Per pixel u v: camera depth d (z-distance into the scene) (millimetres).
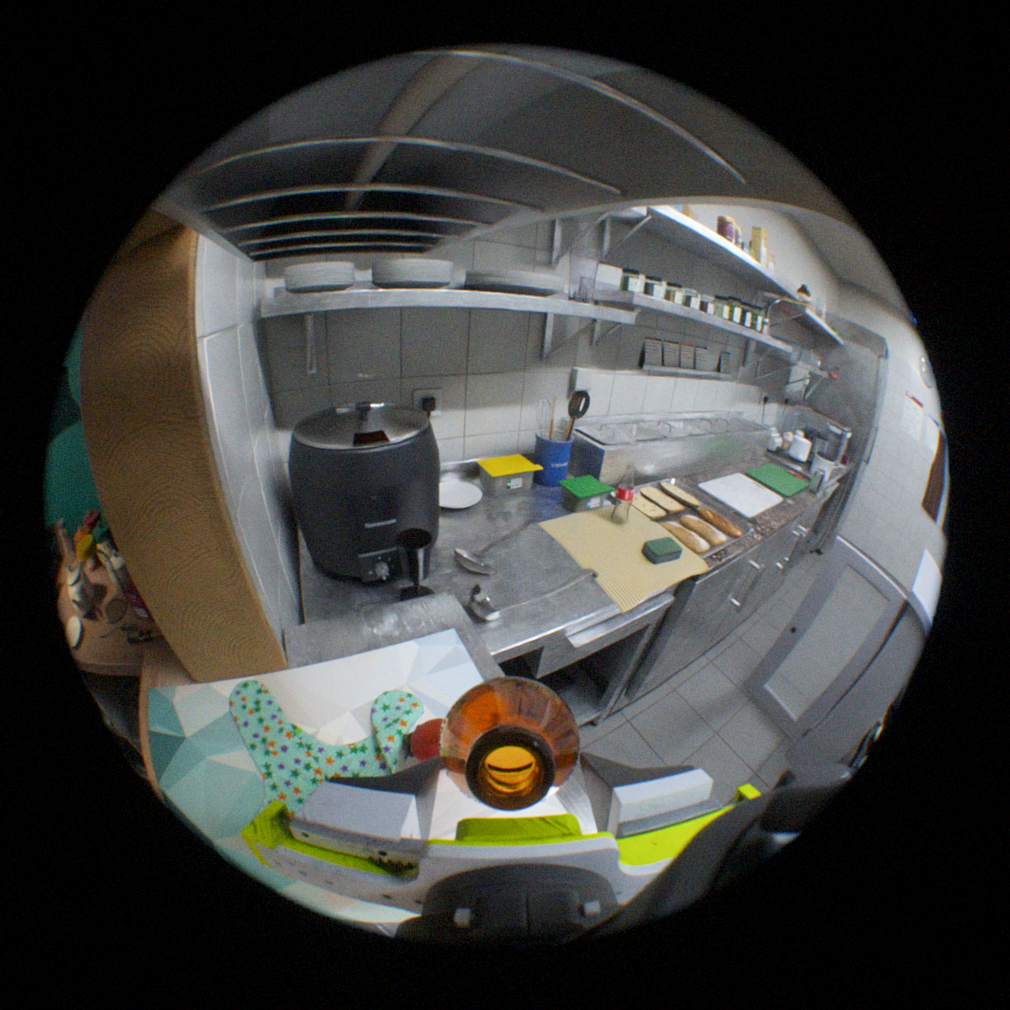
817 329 1766
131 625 491
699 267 1290
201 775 236
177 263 175
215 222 85
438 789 305
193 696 328
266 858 60
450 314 981
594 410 1392
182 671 355
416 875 65
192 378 229
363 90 63
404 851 74
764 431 1694
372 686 410
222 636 343
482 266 948
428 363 1024
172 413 231
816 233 1440
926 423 1496
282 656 402
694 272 1291
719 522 1093
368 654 453
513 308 755
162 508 257
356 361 927
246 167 81
